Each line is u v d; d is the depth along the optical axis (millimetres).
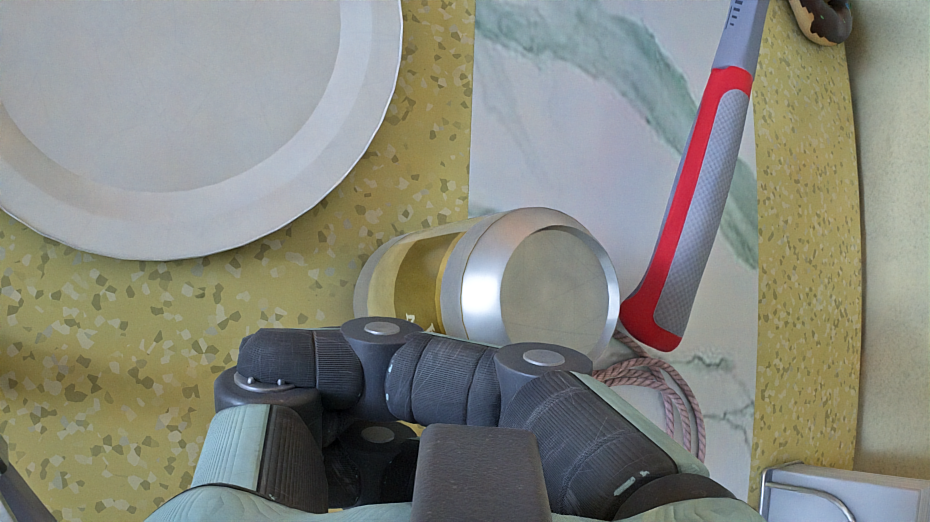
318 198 313
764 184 490
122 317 277
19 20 252
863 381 569
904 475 517
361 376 170
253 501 94
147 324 283
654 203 429
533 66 390
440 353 167
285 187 306
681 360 434
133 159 278
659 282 379
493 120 374
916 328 526
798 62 530
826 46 559
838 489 423
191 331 292
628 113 424
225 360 299
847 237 549
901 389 533
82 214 261
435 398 163
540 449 136
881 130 566
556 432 135
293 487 126
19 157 249
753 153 485
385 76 332
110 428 271
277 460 132
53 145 260
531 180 384
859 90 587
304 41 319
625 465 117
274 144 310
